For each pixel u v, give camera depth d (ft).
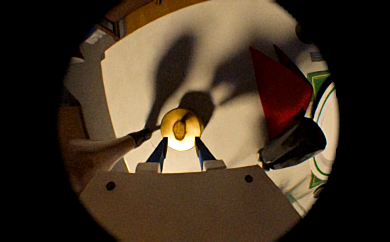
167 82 0.706
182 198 0.177
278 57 0.558
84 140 0.306
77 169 0.212
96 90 3.680
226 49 0.611
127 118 0.806
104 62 0.764
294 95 0.400
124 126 0.824
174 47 0.658
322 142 0.314
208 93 0.677
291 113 0.446
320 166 0.549
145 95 0.747
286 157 0.426
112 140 0.460
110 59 0.749
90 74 3.626
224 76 0.643
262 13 0.520
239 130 0.684
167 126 0.577
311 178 0.629
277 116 0.541
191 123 0.553
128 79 0.750
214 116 0.695
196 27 0.612
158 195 0.178
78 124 3.692
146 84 0.732
